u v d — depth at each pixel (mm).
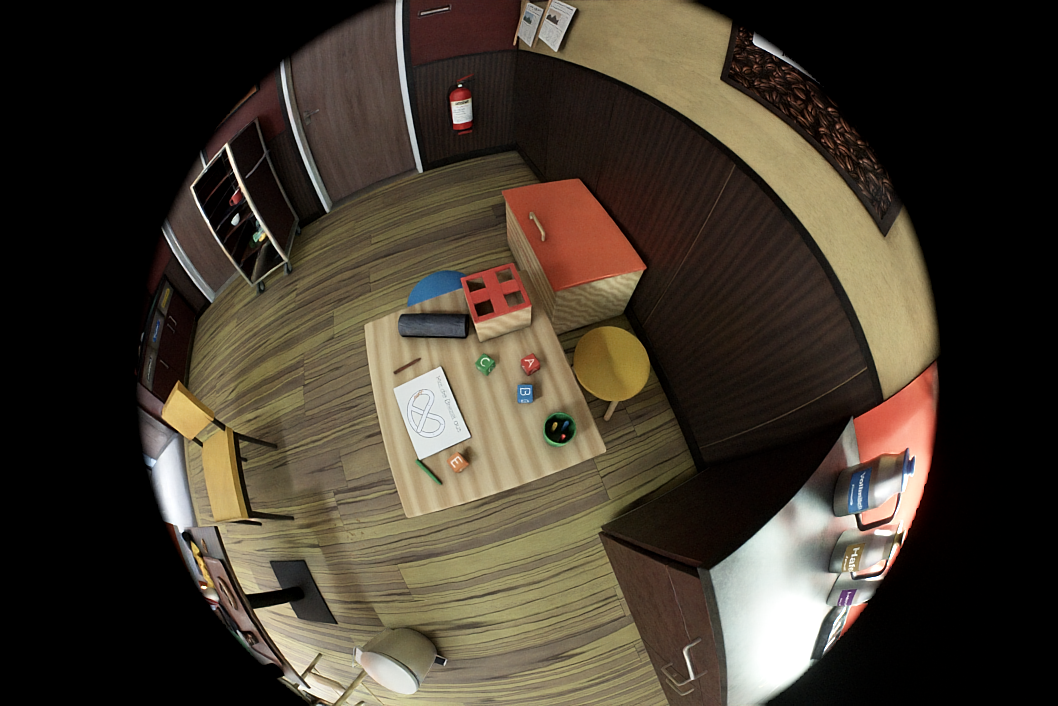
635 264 1169
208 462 672
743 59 188
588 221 1245
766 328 693
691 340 1078
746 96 319
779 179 425
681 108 570
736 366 871
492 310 919
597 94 864
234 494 661
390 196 1837
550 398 841
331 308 1489
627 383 1083
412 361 852
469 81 1232
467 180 1887
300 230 1740
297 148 1077
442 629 954
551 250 1172
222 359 1336
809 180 330
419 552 1096
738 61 212
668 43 355
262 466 1134
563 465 780
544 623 1000
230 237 995
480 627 977
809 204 374
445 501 733
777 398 710
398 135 1594
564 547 1139
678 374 1237
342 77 773
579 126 1133
